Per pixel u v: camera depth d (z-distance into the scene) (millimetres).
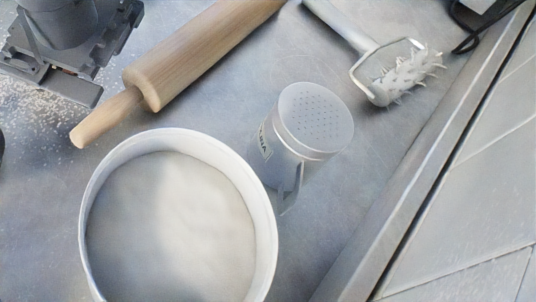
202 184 383
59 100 488
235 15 537
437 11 684
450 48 632
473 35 564
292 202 389
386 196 430
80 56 366
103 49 375
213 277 335
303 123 396
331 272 393
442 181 400
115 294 322
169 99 473
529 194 252
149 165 391
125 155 379
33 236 393
